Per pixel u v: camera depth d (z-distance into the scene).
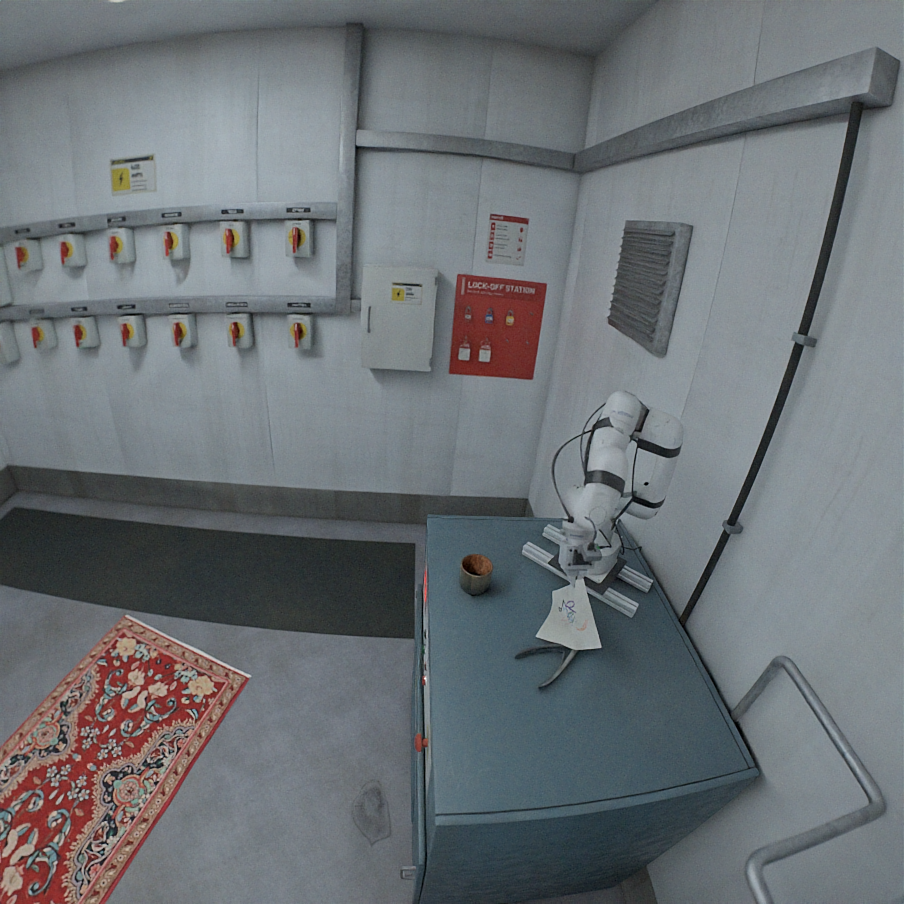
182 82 1.663
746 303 0.919
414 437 2.669
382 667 1.958
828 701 0.605
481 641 0.976
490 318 2.312
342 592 2.352
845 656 0.590
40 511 2.521
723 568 0.976
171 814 1.207
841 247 0.629
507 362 2.468
